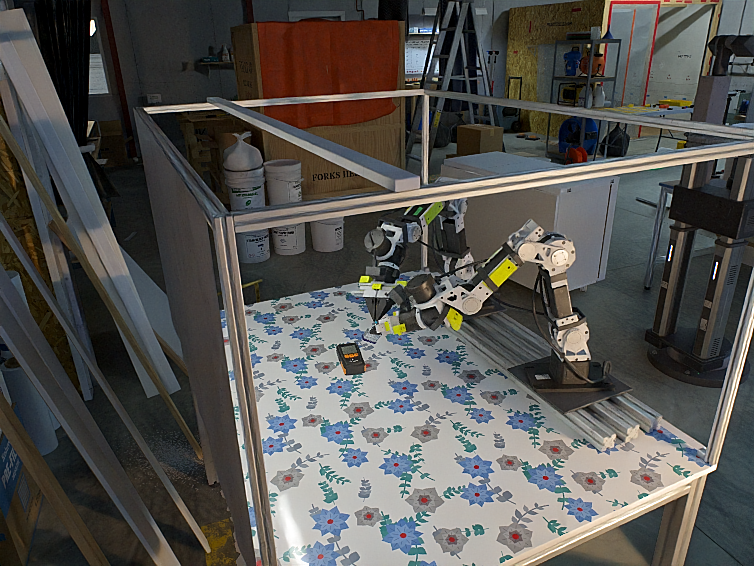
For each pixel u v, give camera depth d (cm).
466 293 135.6
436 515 115.0
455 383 158.8
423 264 235.5
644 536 198.2
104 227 251.9
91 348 295.7
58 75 265.5
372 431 140.2
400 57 561.8
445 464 128.7
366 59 546.0
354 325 192.7
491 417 144.2
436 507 116.9
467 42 708.2
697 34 957.9
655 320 298.3
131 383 296.2
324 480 124.9
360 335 186.1
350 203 65.7
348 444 135.9
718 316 266.8
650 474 124.2
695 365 277.6
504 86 1113.1
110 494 135.6
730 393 118.6
